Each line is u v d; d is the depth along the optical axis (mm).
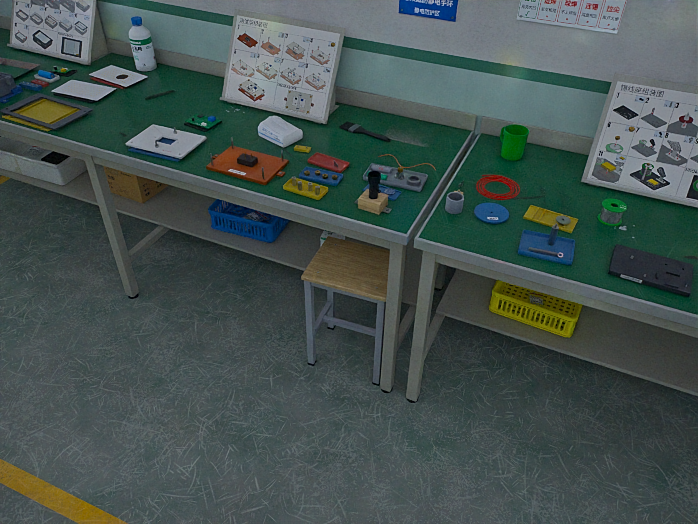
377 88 2246
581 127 2014
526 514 1855
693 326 1473
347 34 2172
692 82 1802
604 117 1855
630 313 1567
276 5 2225
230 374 2255
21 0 2635
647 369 2022
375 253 2102
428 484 1925
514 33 1929
